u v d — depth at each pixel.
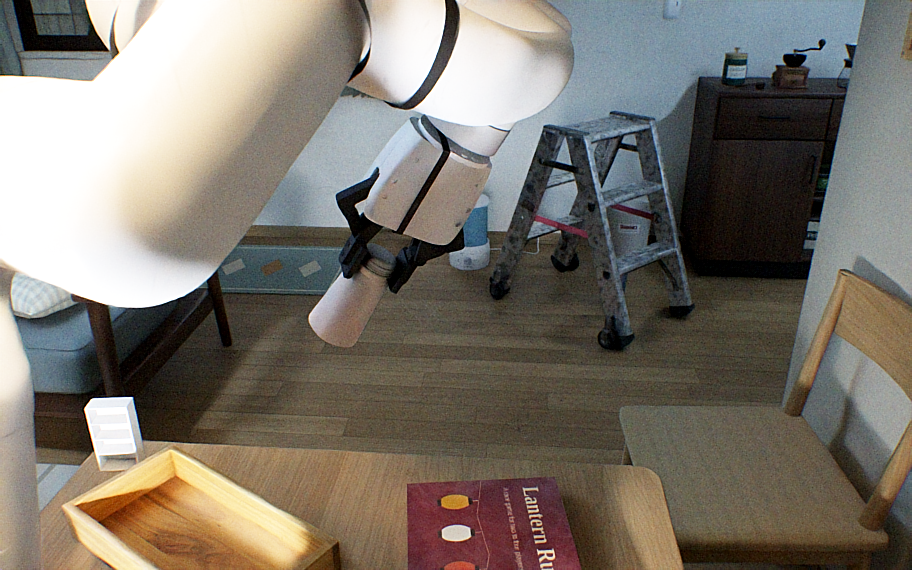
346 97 3.605
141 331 2.276
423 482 0.998
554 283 3.359
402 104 0.489
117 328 2.145
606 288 2.766
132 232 0.260
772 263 3.376
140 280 0.270
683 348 2.803
